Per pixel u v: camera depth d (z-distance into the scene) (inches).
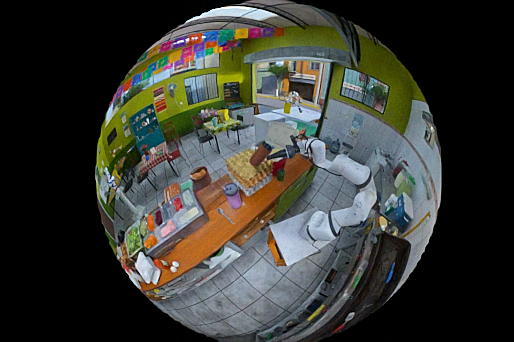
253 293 35.90
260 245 55.76
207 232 26.35
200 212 25.64
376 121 75.46
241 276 42.46
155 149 73.44
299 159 51.40
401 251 14.91
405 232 21.59
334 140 125.09
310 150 23.80
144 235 16.15
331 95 97.41
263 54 99.77
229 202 30.83
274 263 48.67
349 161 15.85
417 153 28.46
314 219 21.91
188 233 24.21
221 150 121.22
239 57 134.76
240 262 48.06
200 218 25.62
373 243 25.10
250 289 37.50
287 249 27.13
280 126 40.19
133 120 67.25
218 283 37.53
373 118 76.57
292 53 79.84
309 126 163.82
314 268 45.47
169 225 20.44
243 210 32.28
